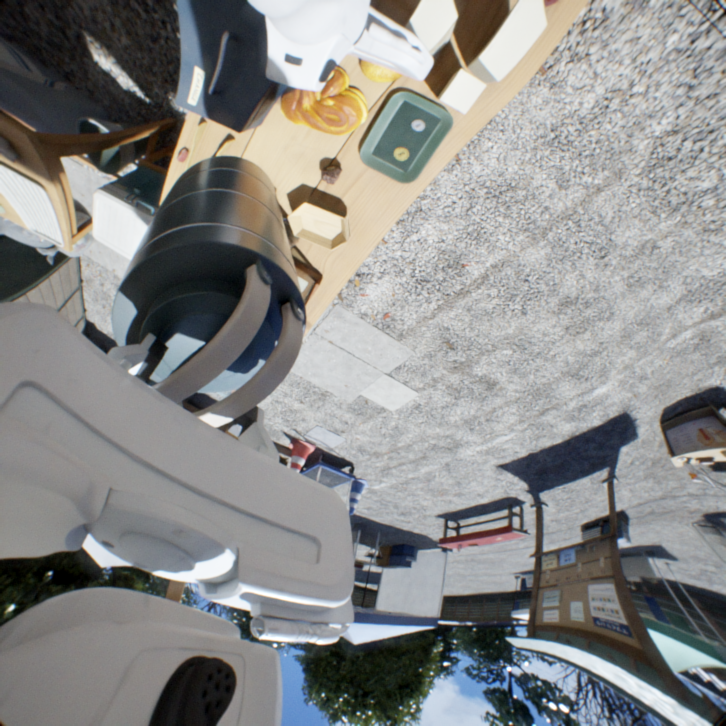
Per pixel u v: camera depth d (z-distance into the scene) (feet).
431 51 0.904
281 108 1.385
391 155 1.619
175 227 0.514
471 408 7.996
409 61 0.722
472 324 5.979
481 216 4.405
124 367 0.406
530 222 4.222
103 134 2.604
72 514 0.198
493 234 4.540
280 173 1.816
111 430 0.303
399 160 1.631
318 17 0.517
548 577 9.928
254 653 0.181
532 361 6.381
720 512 11.744
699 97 2.485
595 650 7.420
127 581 47.832
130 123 3.320
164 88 3.179
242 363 0.660
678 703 5.506
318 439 10.827
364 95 1.352
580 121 2.759
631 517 14.545
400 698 39.068
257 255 0.538
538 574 10.396
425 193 4.295
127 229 3.185
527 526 15.702
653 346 5.102
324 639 0.356
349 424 9.705
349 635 17.139
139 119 3.530
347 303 6.172
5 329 0.229
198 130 1.501
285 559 0.386
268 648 0.204
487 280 5.182
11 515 0.185
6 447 0.168
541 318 5.515
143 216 3.029
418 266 5.265
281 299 0.629
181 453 0.376
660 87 2.453
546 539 18.212
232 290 0.552
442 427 8.913
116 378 0.354
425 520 16.492
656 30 2.259
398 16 0.993
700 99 2.488
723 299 3.919
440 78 1.182
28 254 4.920
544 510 13.360
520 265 4.828
